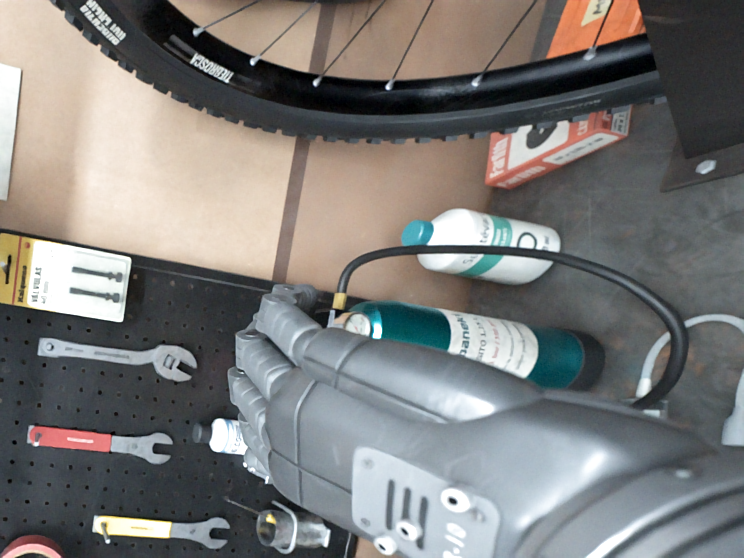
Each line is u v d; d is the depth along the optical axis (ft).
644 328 1.671
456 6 2.143
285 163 2.084
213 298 2.040
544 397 0.399
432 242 1.905
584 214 1.877
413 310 1.619
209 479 2.149
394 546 0.495
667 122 1.699
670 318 1.576
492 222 1.866
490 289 2.176
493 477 0.390
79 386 1.976
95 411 2.064
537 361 1.698
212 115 1.812
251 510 2.100
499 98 1.606
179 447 2.100
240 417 0.799
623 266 1.746
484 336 1.647
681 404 1.569
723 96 1.319
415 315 1.603
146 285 1.975
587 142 1.830
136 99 1.925
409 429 0.453
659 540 0.302
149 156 1.965
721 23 1.096
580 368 1.737
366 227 2.202
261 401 0.679
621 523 0.316
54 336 1.928
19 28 1.808
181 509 2.142
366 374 0.481
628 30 1.746
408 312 1.602
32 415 1.953
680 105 1.367
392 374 0.463
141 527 2.085
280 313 0.612
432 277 2.306
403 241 1.952
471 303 2.253
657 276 1.660
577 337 1.757
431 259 1.951
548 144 1.909
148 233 2.007
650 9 1.077
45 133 1.874
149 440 2.032
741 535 0.281
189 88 1.683
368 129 1.796
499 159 2.083
